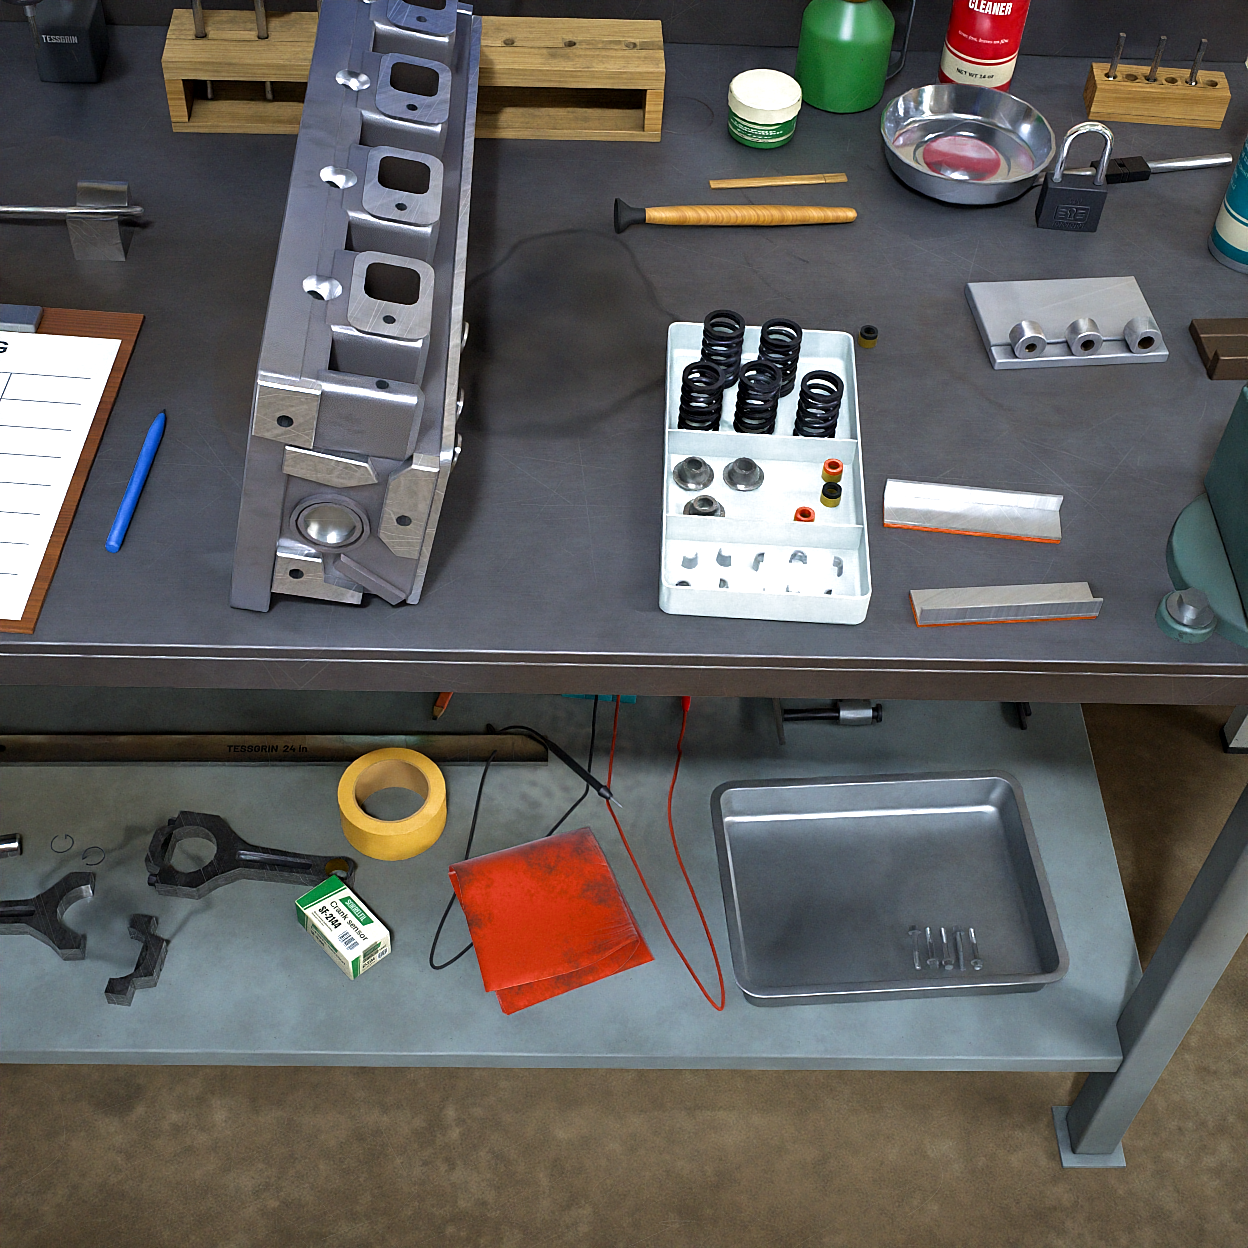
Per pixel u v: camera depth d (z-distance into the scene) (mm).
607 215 1478
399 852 1848
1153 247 1485
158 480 1256
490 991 1765
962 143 1549
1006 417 1340
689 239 1463
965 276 1448
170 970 1763
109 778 1909
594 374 1350
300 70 1485
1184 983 1624
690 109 1584
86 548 1211
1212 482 1248
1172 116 1595
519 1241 1825
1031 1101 1952
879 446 1313
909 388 1356
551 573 1216
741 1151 1900
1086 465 1310
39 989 1743
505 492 1264
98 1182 1845
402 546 1122
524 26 1532
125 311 1372
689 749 1970
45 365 1322
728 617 1196
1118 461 1314
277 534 1117
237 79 1489
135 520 1230
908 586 1223
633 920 1823
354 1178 1861
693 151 1543
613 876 1856
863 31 1533
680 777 1944
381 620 1182
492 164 1517
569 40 1522
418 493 1087
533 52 1506
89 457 1262
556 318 1390
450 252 1207
